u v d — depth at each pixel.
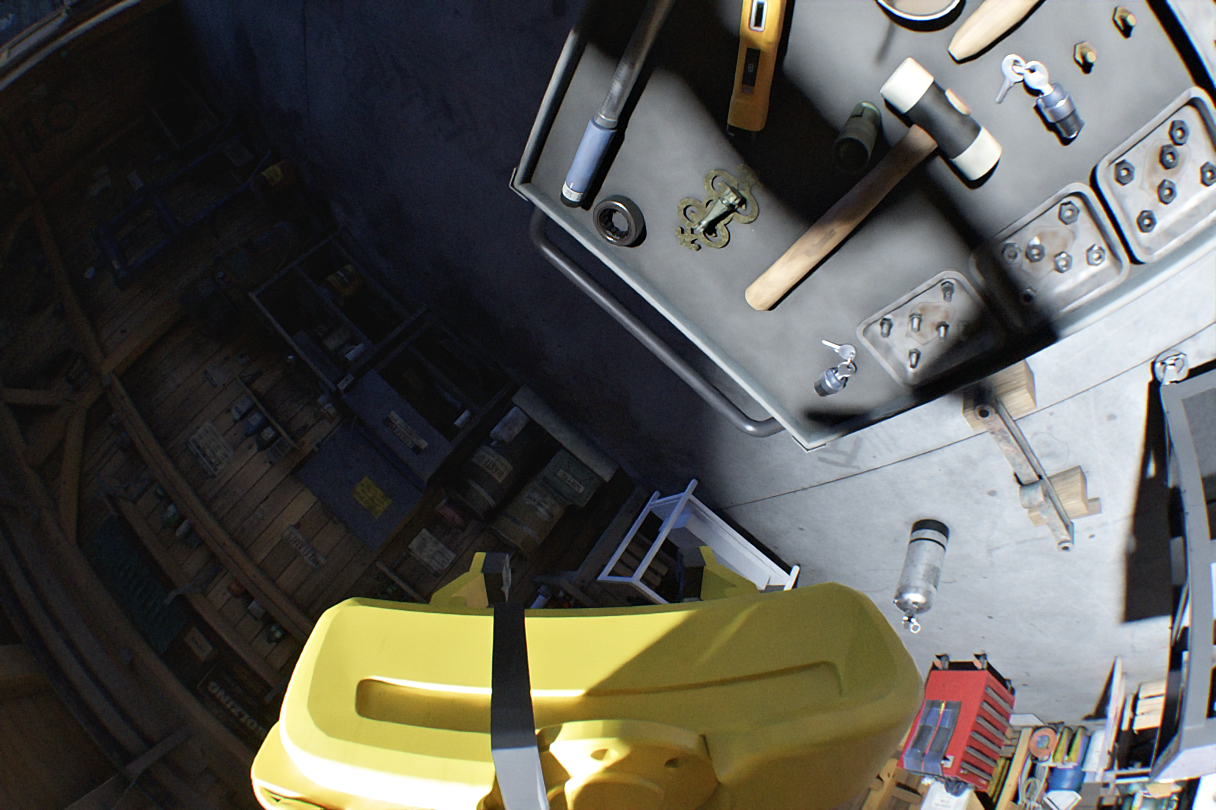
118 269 2.223
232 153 2.873
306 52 1.916
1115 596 1.141
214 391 2.702
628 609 0.146
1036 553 1.368
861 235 0.389
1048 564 1.350
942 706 1.984
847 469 1.787
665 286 0.584
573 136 0.502
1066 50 0.175
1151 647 1.047
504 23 1.284
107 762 0.887
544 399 2.959
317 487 2.742
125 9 1.884
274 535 2.543
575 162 0.491
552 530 3.341
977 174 0.259
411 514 2.996
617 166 0.499
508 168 1.754
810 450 0.603
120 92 2.539
